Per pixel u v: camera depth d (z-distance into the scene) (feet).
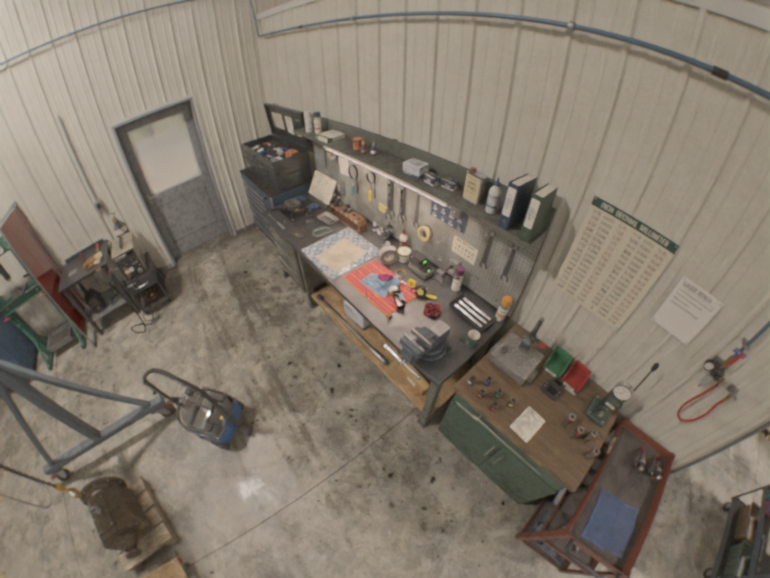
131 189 9.294
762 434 5.439
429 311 6.580
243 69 9.623
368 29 5.474
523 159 4.622
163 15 6.445
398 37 5.074
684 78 2.065
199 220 12.689
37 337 7.637
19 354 6.933
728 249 2.499
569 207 4.373
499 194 4.751
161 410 6.988
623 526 3.371
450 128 5.456
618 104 2.964
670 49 2.026
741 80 1.465
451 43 4.363
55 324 8.987
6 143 4.878
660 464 3.882
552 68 3.397
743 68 1.454
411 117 6.042
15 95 4.402
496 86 4.244
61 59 4.958
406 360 5.414
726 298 2.705
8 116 4.539
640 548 2.906
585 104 3.333
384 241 8.439
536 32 3.232
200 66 8.486
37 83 4.776
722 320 2.833
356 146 7.048
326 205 9.595
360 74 6.466
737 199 2.182
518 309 6.347
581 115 3.469
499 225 4.756
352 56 6.310
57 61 4.873
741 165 1.976
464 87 4.717
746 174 1.968
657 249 3.375
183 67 8.122
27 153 5.623
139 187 9.799
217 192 12.024
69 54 5.062
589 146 3.618
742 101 1.639
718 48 1.568
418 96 5.602
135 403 6.277
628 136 3.081
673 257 3.251
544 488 4.585
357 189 8.814
